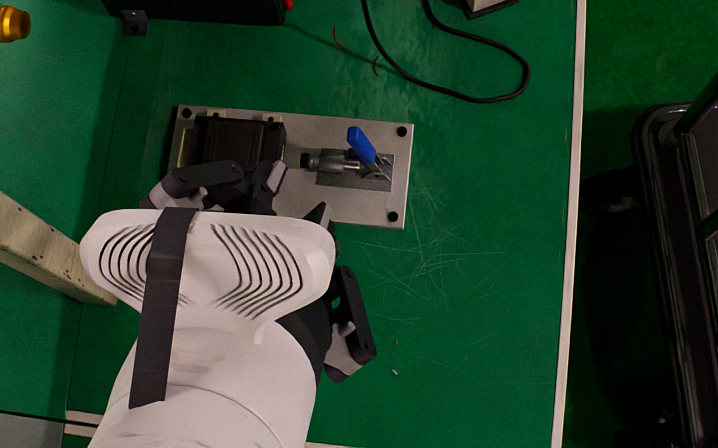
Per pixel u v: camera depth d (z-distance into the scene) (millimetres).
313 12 1076
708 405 1443
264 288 325
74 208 1033
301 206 1009
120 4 1046
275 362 336
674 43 1903
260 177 488
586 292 1789
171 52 1072
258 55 1066
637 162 1557
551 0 1068
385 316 990
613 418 1730
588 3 1932
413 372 975
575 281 1795
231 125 982
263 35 1072
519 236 1004
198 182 427
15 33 601
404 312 990
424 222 1012
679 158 1541
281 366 337
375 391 972
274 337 346
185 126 1037
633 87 1884
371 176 999
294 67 1061
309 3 1079
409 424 962
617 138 1859
